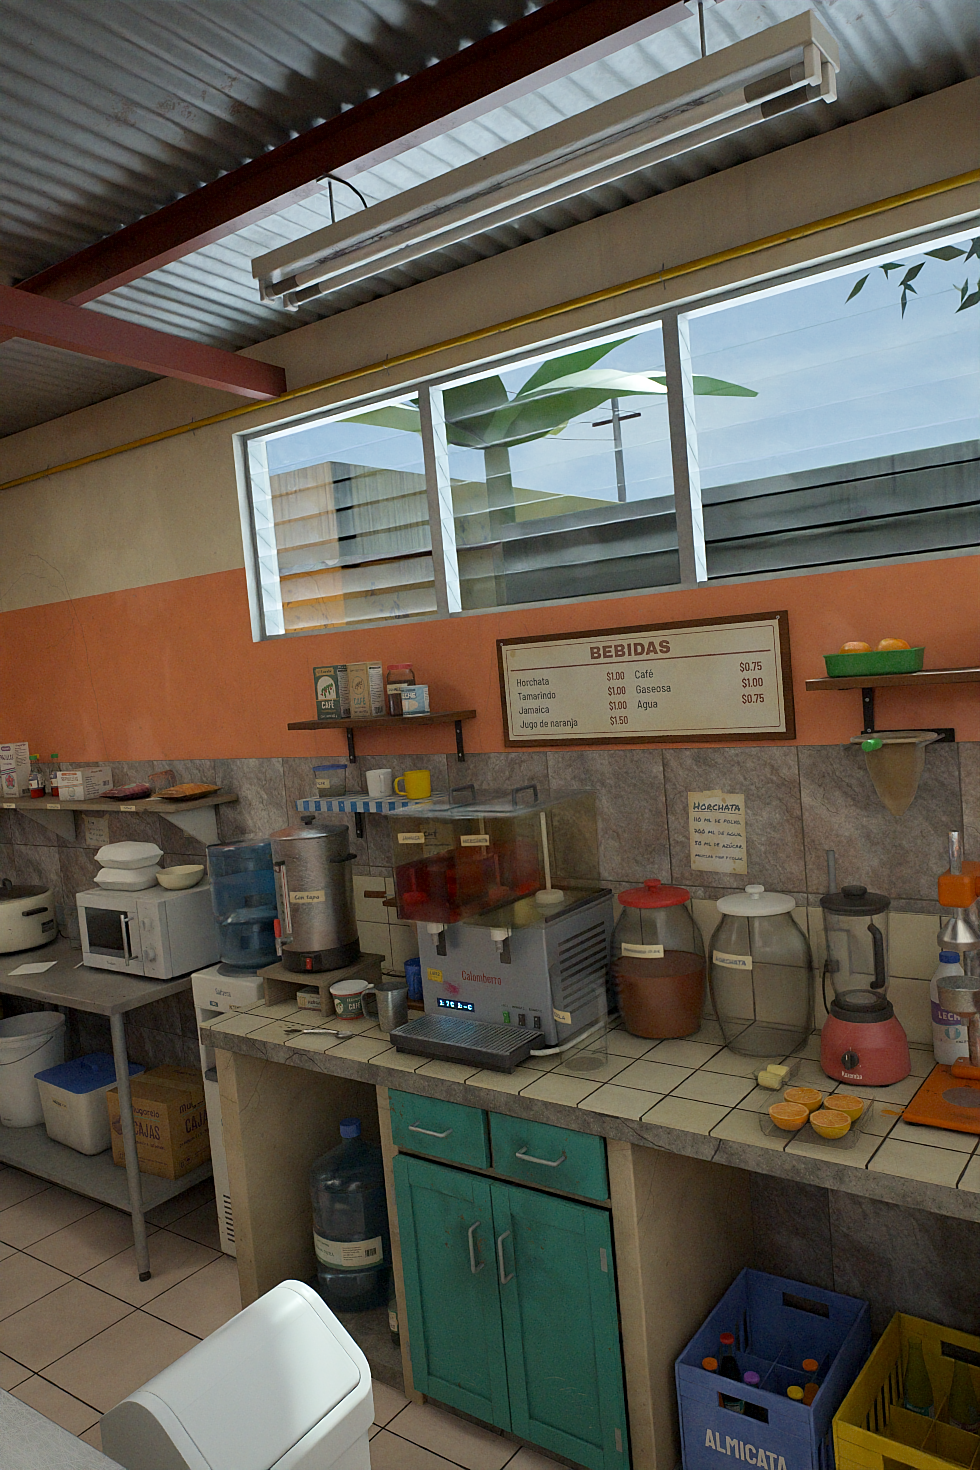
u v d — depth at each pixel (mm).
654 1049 2490
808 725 2480
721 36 1986
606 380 4548
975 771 2273
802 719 2487
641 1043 2535
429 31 1912
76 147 2217
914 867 2370
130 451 3876
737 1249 2609
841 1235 2560
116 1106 3576
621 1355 2511
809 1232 2609
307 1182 3160
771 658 2494
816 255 2360
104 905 3561
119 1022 3268
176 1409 1622
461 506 6030
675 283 2563
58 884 4460
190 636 3781
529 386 5619
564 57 1824
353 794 3280
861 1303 2415
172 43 1911
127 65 1948
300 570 5012
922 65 2092
